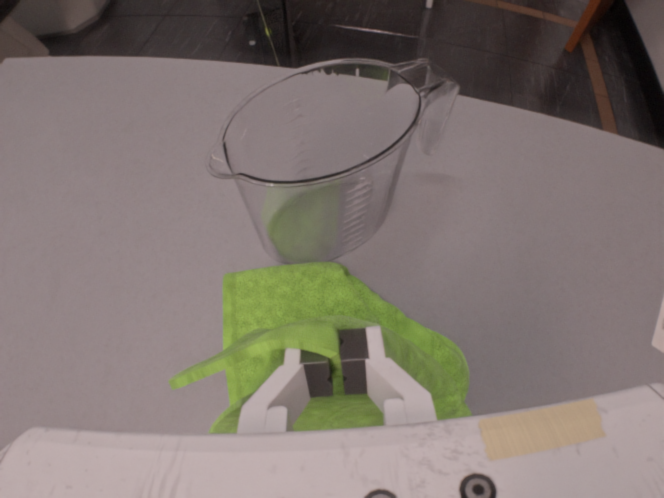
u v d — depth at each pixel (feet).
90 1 5.082
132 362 1.022
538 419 0.280
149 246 1.165
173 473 0.272
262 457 0.281
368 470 0.265
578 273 1.131
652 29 4.601
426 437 0.283
